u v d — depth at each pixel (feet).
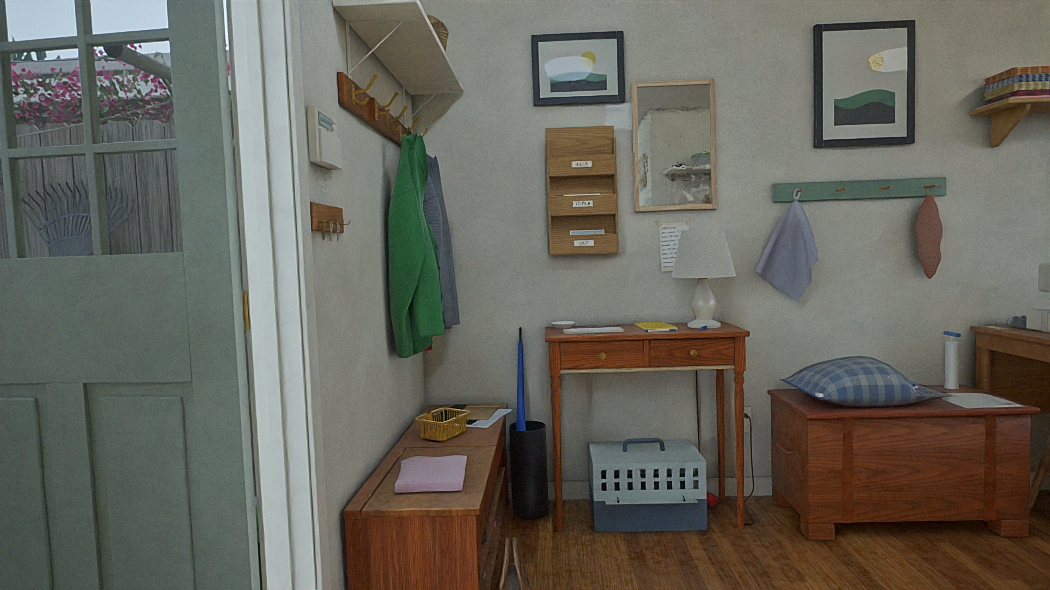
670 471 8.720
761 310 8.727
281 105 4.468
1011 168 8.498
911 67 8.376
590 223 8.699
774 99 8.539
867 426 7.341
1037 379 8.499
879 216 8.594
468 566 5.260
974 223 8.560
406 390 7.821
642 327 8.238
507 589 5.416
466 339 8.884
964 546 7.201
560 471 7.880
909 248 8.609
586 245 8.500
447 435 7.073
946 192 8.545
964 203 8.547
